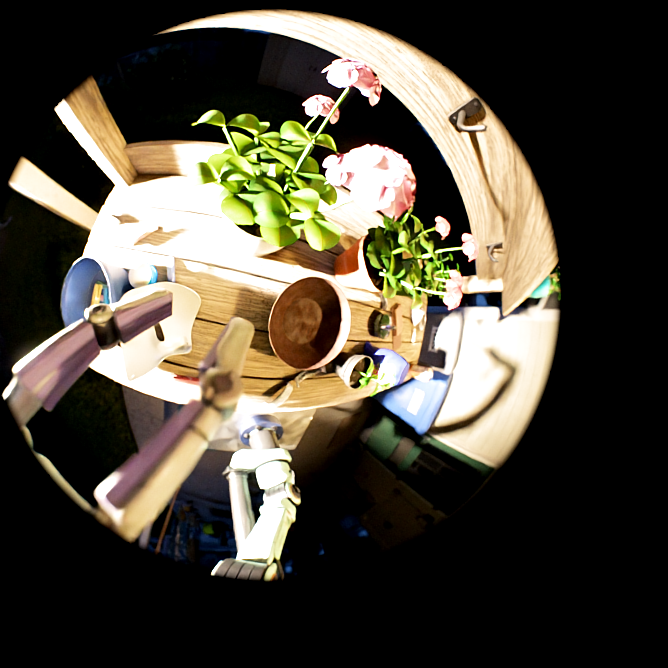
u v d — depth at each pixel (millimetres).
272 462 230
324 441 1296
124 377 179
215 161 95
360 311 340
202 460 863
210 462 885
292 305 283
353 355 275
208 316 243
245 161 94
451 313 645
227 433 377
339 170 79
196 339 234
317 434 1261
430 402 570
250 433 358
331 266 316
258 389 262
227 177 92
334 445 1337
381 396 1127
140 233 193
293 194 96
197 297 221
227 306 253
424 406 612
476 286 226
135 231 199
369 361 265
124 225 189
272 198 117
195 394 226
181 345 219
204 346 238
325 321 300
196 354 233
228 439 375
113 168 113
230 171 92
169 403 864
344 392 325
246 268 263
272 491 144
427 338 850
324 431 1290
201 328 238
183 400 217
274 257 279
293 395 282
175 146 143
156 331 212
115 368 174
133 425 692
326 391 307
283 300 256
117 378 172
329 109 58
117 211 179
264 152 122
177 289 202
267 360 269
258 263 270
